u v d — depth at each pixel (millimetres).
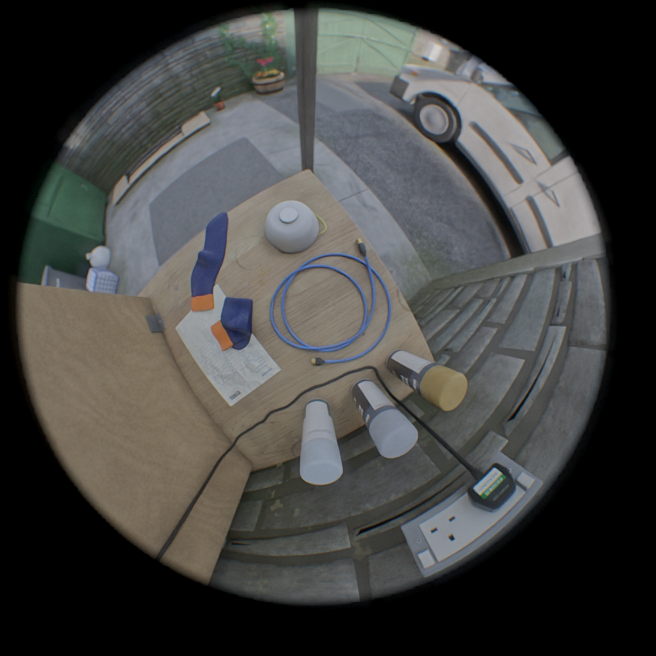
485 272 589
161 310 356
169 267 359
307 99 457
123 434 117
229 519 147
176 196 1174
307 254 366
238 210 367
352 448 307
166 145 1123
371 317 359
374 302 359
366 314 358
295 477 290
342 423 355
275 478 296
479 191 1242
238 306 351
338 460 176
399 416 197
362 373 360
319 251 366
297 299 362
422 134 1255
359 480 212
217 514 141
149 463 124
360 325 363
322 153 1207
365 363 360
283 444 351
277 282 363
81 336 117
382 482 184
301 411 355
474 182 1246
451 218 1210
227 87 995
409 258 1186
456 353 373
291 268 364
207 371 353
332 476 165
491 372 223
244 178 1187
